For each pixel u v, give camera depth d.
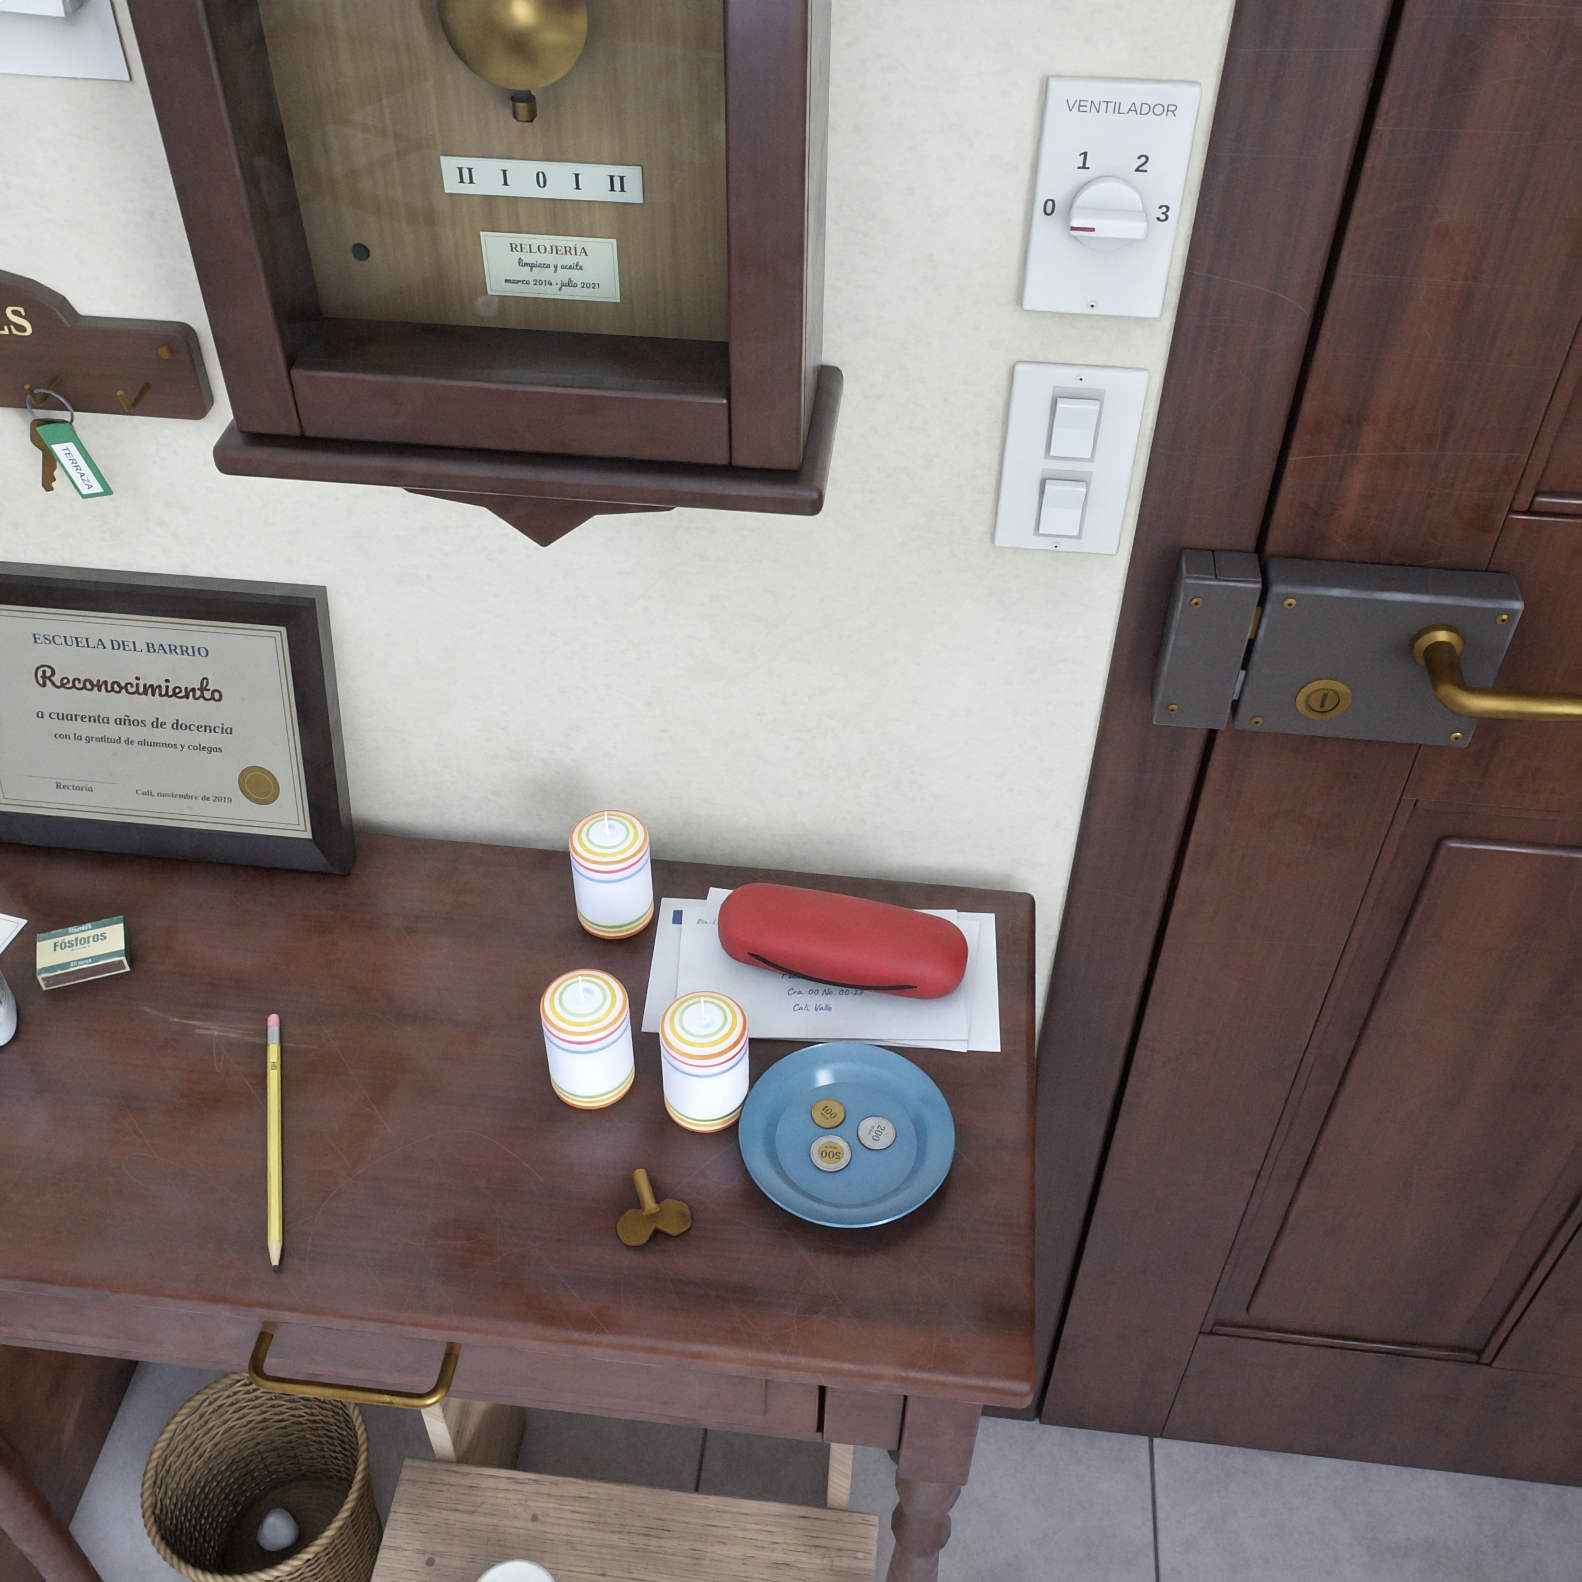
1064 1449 1.613
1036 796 1.051
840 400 0.840
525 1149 0.933
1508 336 0.789
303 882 1.083
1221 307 0.800
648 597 0.977
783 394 0.744
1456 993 1.118
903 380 0.857
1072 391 0.841
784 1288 0.870
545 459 0.784
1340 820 1.018
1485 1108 1.200
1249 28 0.710
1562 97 0.711
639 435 0.768
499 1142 0.936
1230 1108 1.233
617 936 1.043
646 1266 0.879
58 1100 0.956
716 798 1.087
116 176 0.831
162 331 0.875
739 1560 1.296
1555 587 0.883
